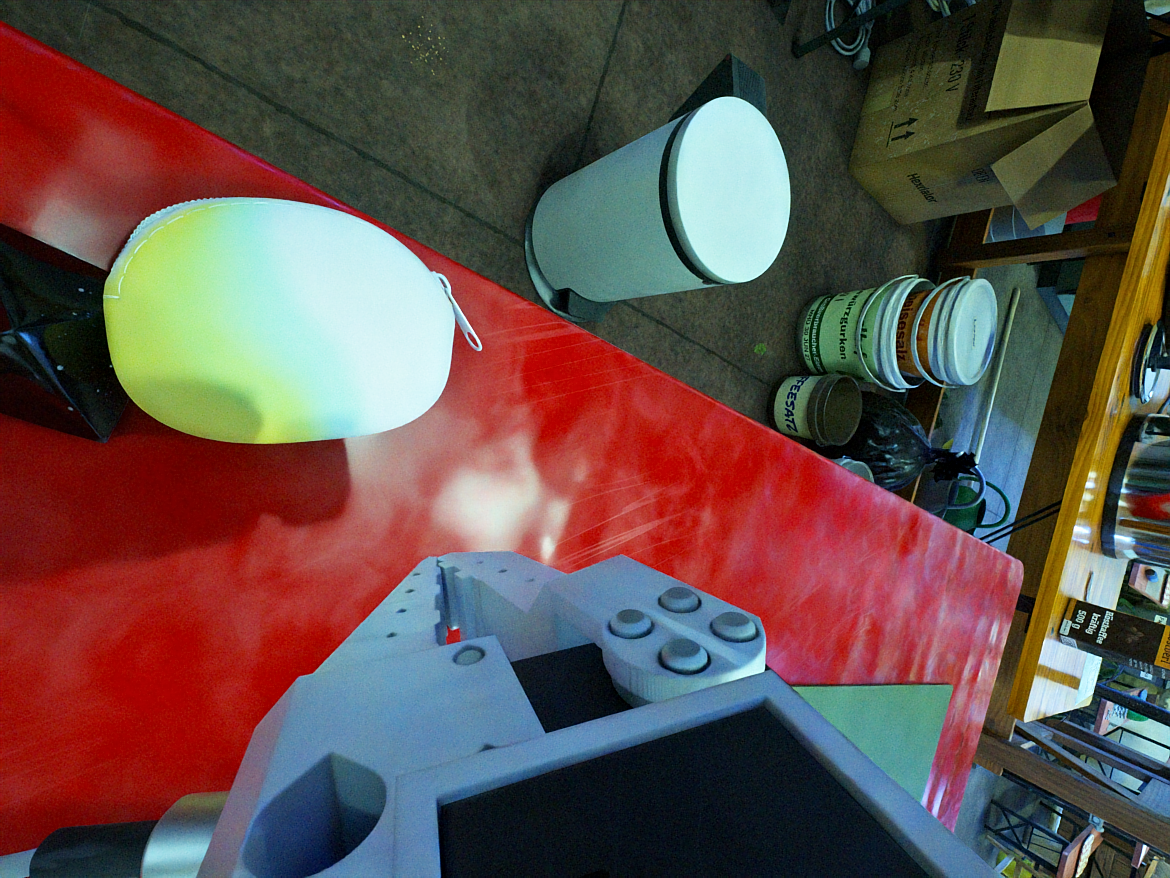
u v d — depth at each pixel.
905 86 1.560
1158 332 1.103
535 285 1.075
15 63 0.147
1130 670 4.759
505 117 0.994
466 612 0.118
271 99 0.783
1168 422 1.118
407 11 0.871
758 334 1.525
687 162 0.716
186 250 0.148
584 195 0.896
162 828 0.063
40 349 0.142
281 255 0.161
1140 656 0.961
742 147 0.766
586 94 1.086
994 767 1.631
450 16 0.911
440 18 0.902
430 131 0.920
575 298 1.072
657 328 1.295
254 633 0.204
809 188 1.563
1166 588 4.173
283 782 0.053
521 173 1.029
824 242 1.647
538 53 1.013
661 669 0.063
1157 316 1.171
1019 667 1.018
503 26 0.966
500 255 1.029
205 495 0.188
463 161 0.960
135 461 0.175
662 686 0.062
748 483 0.373
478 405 0.244
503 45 0.972
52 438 0.163
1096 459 1.030
